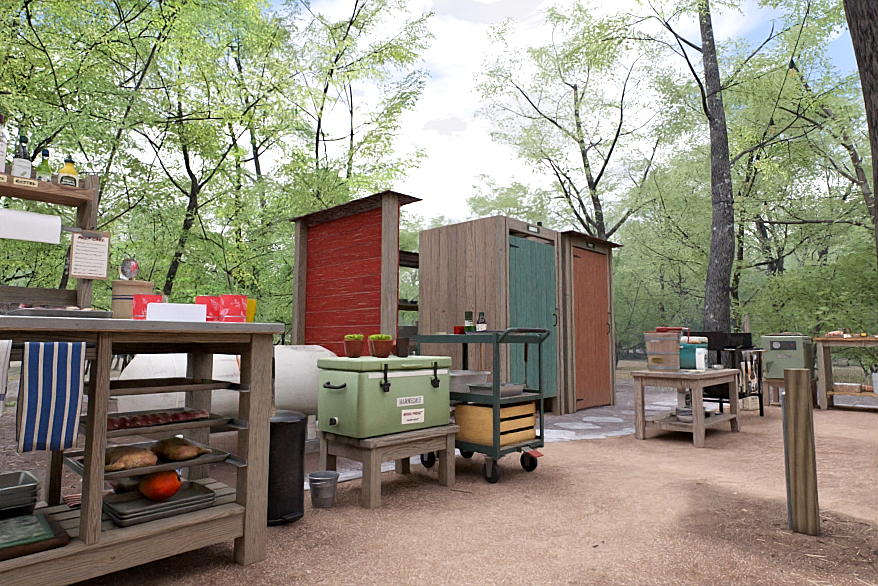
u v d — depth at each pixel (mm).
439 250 5928
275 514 2379
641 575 1887
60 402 1521
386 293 4045
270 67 11806
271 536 2251
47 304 2087
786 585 1813
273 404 2159
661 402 7220
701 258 11073
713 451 4023
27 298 2043
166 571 1907
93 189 2167
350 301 4507
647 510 2613
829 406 6858
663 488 3005
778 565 1975
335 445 2868
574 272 6390
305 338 4955
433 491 2931
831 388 6582
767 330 10495
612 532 2311
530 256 5710
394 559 2018
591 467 3500
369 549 2114
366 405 2678
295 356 3933
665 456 3842
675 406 6815
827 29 8757
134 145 8827
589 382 6489
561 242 6320
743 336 6146
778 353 6797
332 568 1937
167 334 1817
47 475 2023
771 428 5100
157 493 1907
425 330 5985
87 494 1623
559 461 3672
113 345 2204
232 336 1984
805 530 2296
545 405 6313
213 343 2361
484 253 5462
